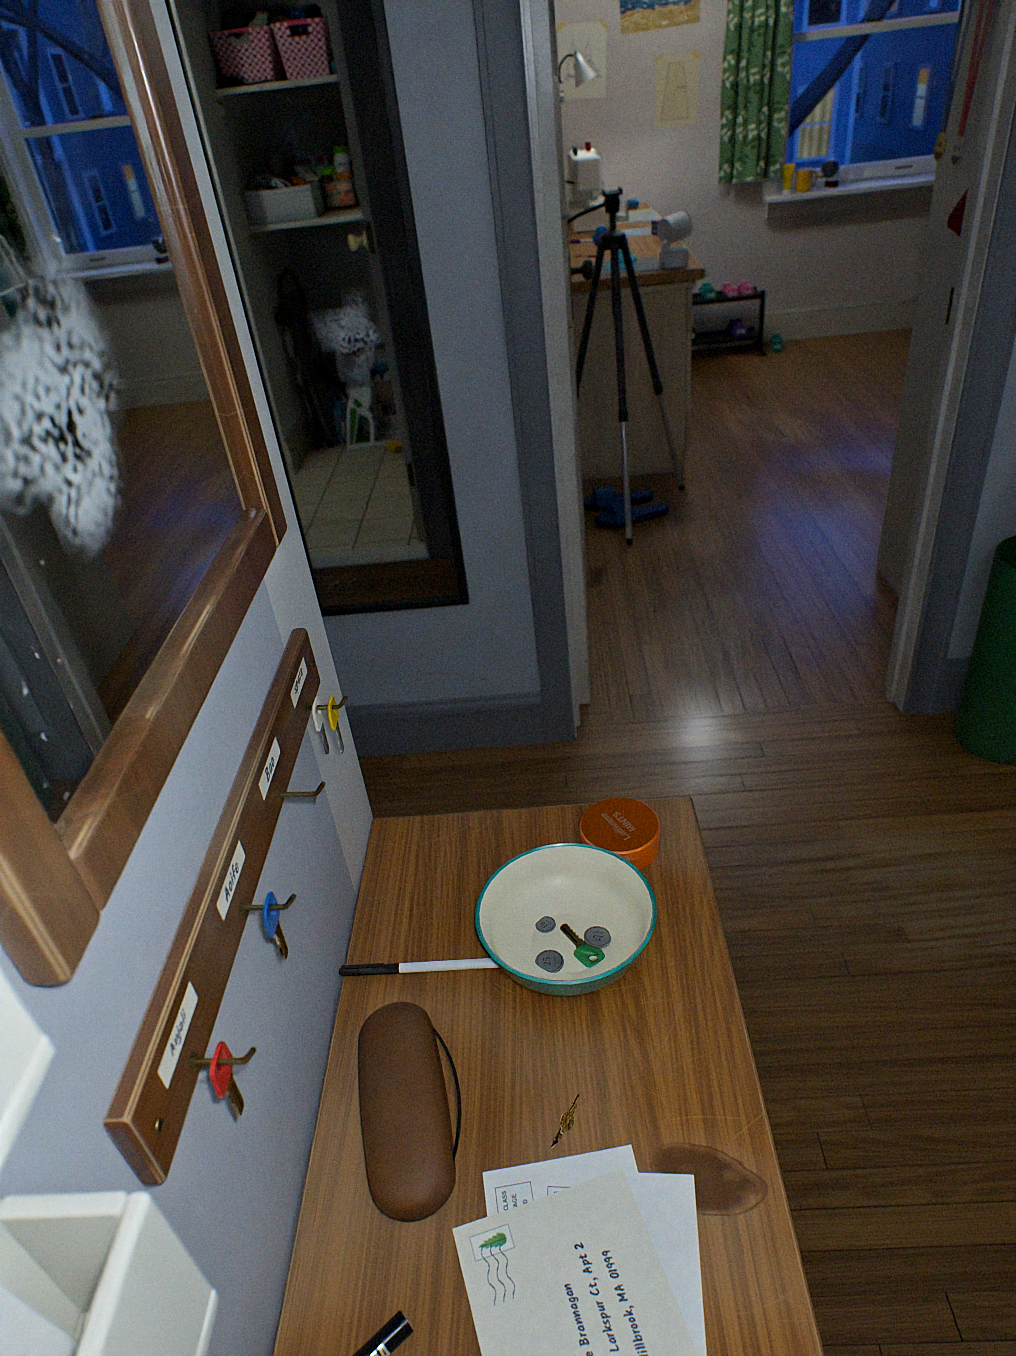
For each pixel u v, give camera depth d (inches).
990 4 72.01
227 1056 18.20
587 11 162.26
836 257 185.18
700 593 110.77
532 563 78.41
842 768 82.56
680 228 122.49
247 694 24.12
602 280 125.34
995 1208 51.40
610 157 175.30
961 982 63.40
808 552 116.41
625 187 178.22
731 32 161.06
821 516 124.36
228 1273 20.03
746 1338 20.94
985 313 66.56
